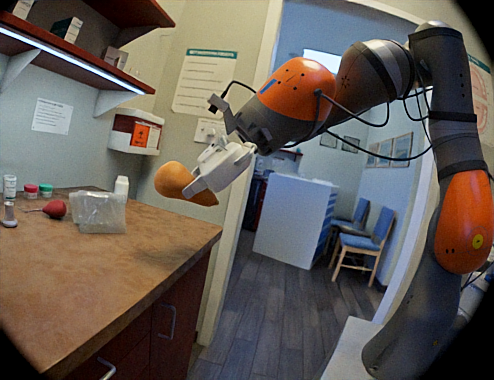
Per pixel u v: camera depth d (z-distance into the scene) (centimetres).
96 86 78.3
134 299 30.3
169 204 125.2
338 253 295.7
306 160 438.7
